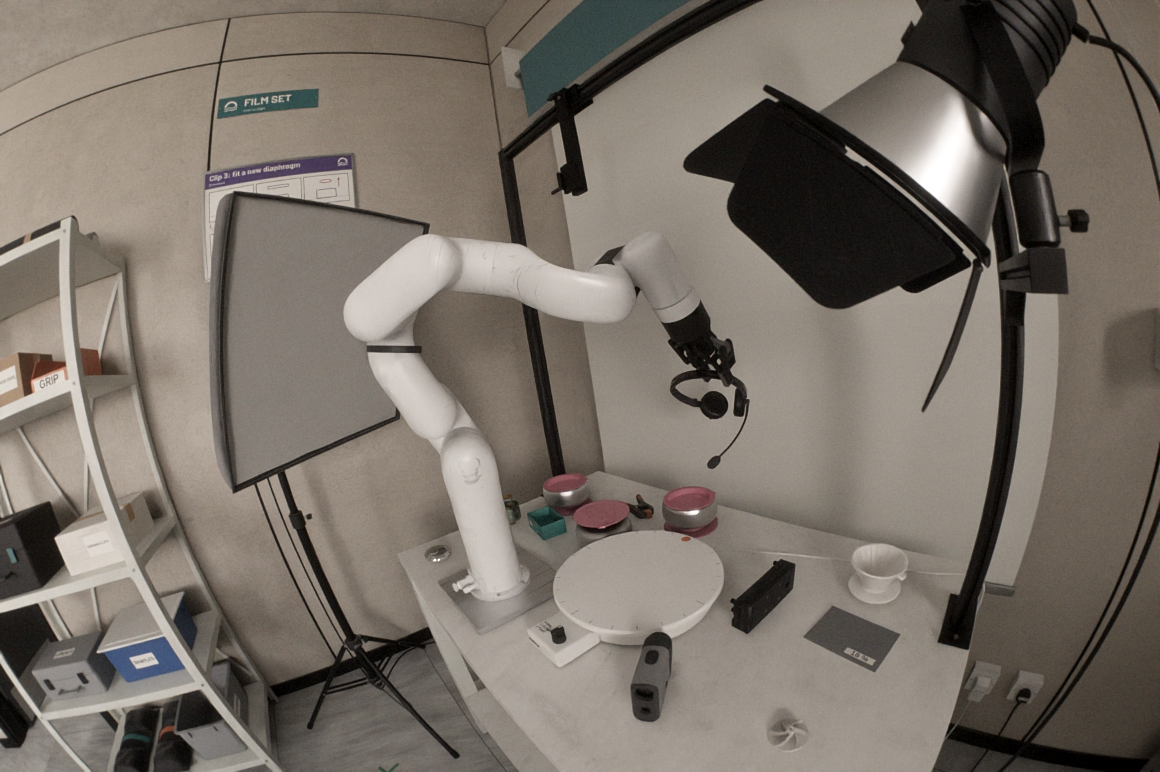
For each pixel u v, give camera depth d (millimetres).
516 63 1210
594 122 1078
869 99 171
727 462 1037
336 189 1233
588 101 743
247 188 1027
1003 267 247
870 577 478
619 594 619
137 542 695
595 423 1599
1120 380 273
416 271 501
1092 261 285
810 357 787
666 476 1237
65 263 428
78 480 699
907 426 638
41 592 358
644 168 995
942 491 588
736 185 233
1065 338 371
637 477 1348
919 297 565
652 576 651
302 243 628
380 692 1241
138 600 822
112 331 783
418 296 517
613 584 649
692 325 616
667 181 952
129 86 589
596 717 433
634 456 1335
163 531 815
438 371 1567
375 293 508
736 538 796
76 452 697
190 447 1003
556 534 948
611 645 568
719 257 904
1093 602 301
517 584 734
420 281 507
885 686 343
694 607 551
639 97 923
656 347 1144
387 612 1466
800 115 235
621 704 449
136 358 856
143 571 612
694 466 1135
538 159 1454
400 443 1491
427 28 1313
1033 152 107
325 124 1163
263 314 600
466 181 1554
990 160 136
